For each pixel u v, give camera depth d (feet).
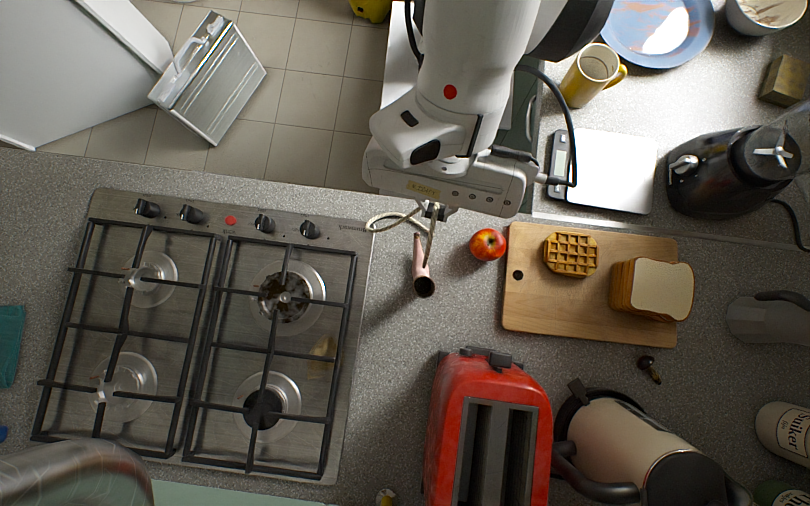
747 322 2.076
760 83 2.421
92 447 0.195
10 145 5.469
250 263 2.215
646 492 1.404
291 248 2.128
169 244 2.230
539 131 2.366
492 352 1.638
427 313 2.197
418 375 2.145
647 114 2.386
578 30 0.999
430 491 1.525
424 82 0.980
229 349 2.142
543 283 2.173
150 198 2.270
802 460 1.873
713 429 2.110
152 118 5.540
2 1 3.616
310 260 2.220
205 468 2.068
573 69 2.139
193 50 4.484
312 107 5.577
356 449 2.086
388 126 1.031
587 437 1.827
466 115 0.973
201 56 4.477
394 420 2.109
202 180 2.309
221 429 2.079
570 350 2.170
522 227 2.221
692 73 2.430
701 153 2.055
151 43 5.088
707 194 2.036
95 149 5.466
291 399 2.095
